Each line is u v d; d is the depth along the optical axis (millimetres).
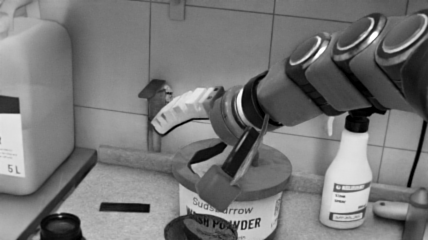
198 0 1000
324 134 1041
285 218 957
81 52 1073
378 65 375
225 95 527
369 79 393
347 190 909
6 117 910
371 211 990
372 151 1035
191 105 546
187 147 886
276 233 917
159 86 1024
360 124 880
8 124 914
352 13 959
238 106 516
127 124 1107
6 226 888
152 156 1064
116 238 880
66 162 1082
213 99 536
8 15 898
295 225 940
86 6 1041
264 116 505
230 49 1019
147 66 1059
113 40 1053
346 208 921
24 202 952
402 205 939
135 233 895
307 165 1068
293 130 1049
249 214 806
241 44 1012
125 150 1073
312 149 1055
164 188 1020
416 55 335
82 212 937
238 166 477
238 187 458
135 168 1078
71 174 1044
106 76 1081
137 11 1026
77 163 1082
